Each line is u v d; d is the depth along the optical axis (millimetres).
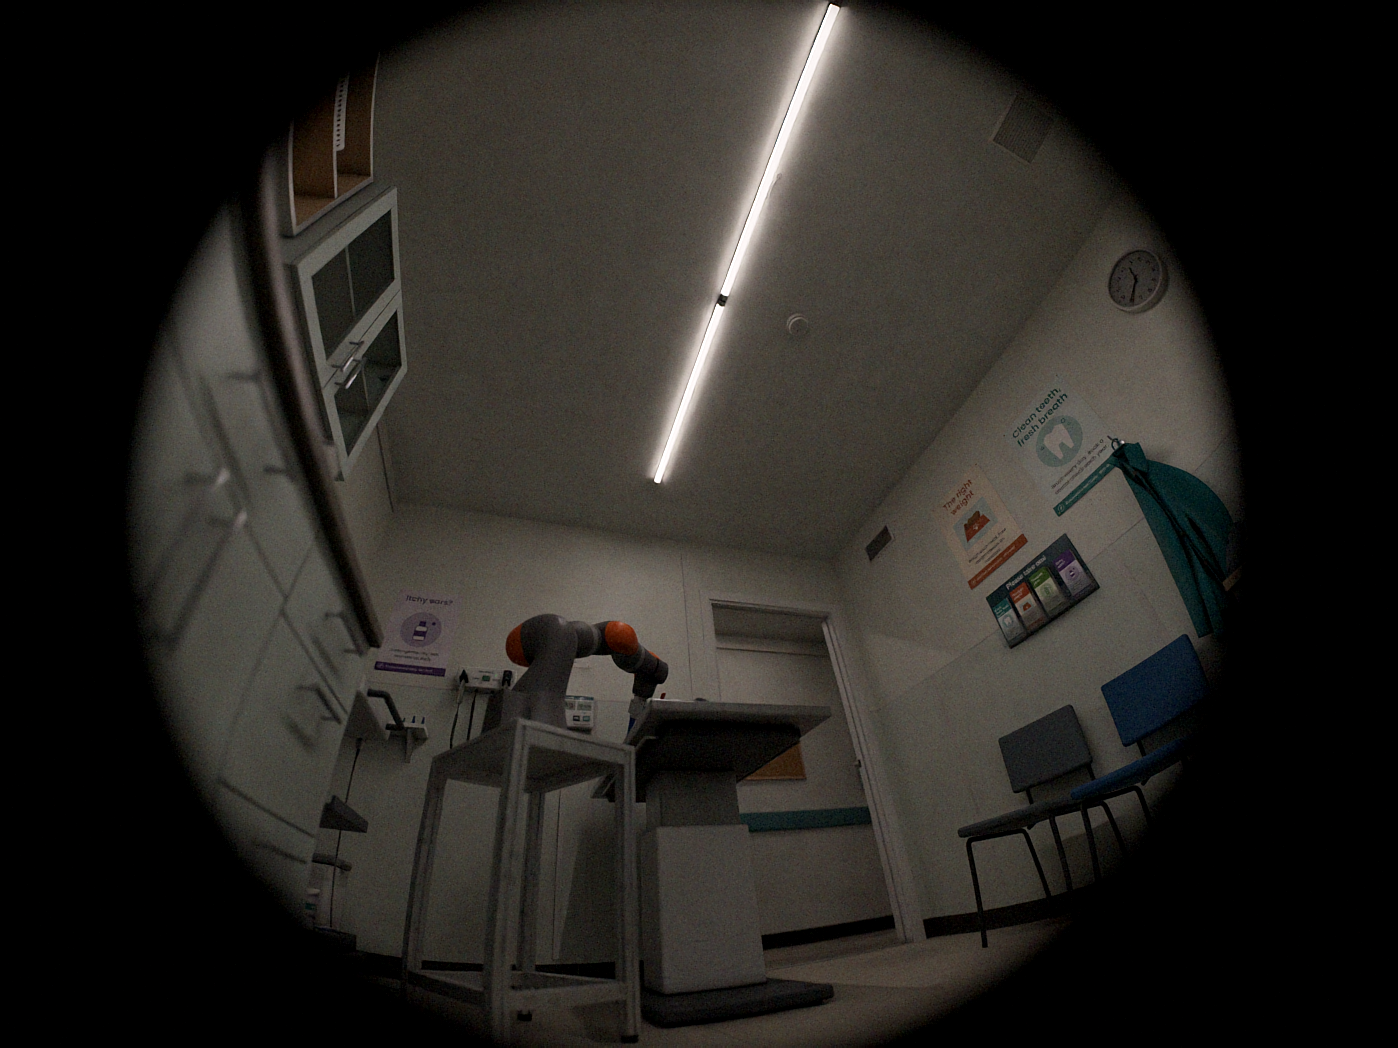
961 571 2640
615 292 2190
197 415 466
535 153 1737
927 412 2824
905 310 2331
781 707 1497
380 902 1761
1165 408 1672
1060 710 1889
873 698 3177
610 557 3302
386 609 2607
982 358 2555
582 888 2043
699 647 3050
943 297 2283
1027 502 2289
